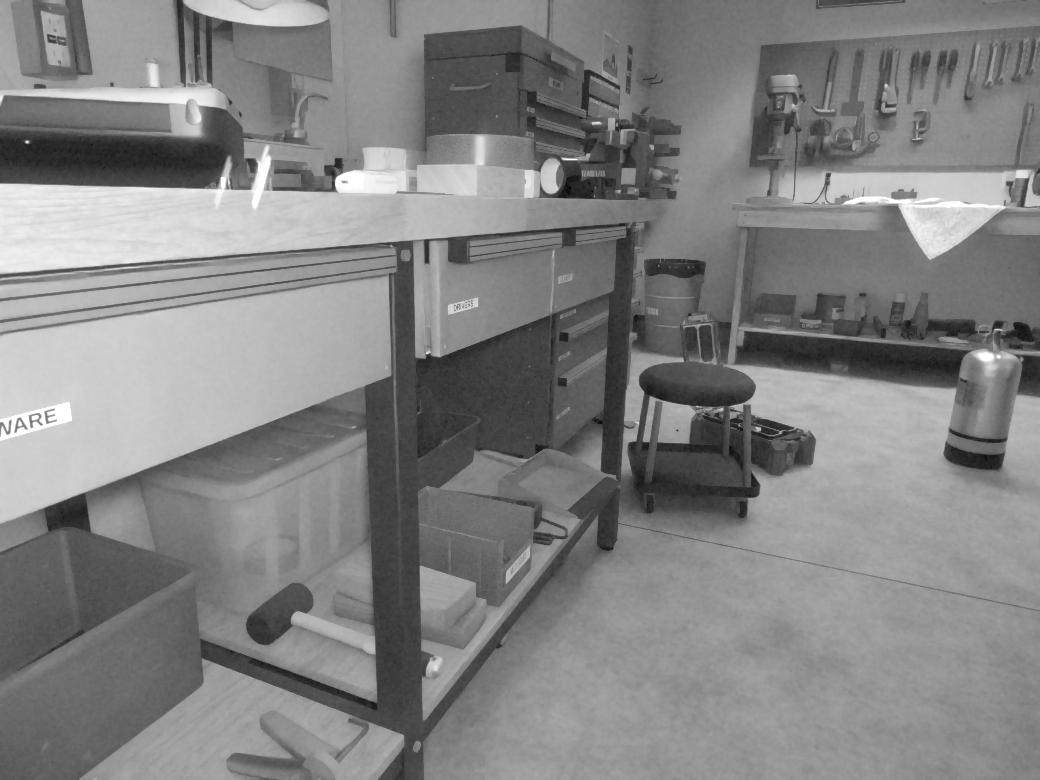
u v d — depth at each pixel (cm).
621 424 174.6
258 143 96.8
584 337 221.1
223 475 109.5
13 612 99.6
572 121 226.0
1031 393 346.5
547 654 140.8
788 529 196.8
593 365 224.8
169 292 44.9
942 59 365.9
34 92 43.3
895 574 173.7
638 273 263.9
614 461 175.9
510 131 192.3
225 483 105.5
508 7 249.1
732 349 394.2
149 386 47.4
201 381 51.3
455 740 118.0
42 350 40.5
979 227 328.1
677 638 146.7
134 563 99.4
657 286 415.8
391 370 77.8
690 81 426.8
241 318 54.1
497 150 121.7
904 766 114.2
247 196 49.4
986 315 390.5
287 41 136.2
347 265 61.2
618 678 134.0
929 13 370.4
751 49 409.1
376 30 182.6
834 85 393.7
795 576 172.0
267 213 51.3
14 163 46.7
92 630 80.8
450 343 85.3
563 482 170.2
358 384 69.1
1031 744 119.3
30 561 101.0
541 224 99.6
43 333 40.5
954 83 370.8
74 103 43.7
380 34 184.3
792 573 173.3
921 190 389.9
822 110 393.2
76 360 42.5
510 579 120.4
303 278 56.2
